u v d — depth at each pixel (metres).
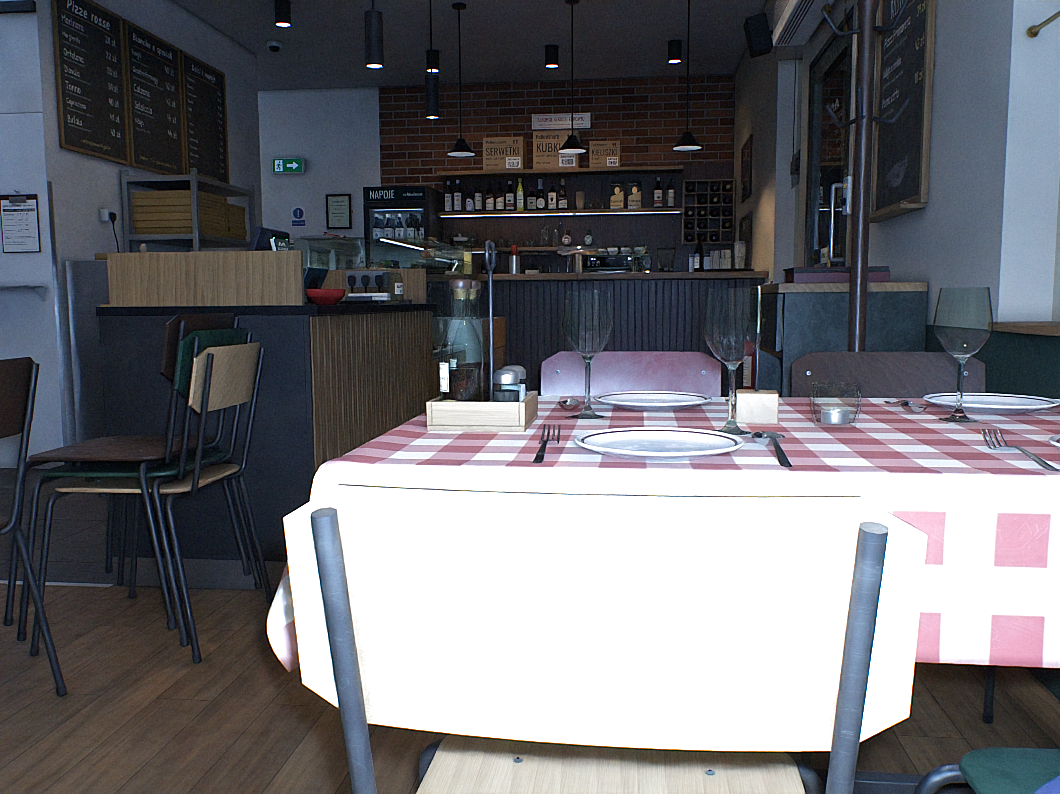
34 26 4.901
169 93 6.257
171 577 2.355
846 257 3.891
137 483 2.463
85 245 5.338
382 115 8.877
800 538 0.538
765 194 6.380
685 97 8.511
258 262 2.834
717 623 0.555
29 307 5.076
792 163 5.474
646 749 0.990
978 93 2.392
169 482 2.473
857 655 0.541
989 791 0.899
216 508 2.940
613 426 1.300
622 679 0.572
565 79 8.615
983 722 2.006
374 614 0.595
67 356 5.177
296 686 2.218
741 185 7.728
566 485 0.947
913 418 1.365
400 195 8.320
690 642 0.560
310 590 0.605
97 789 1.753
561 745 1.000
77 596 2.910
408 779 1.783
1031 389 2.058
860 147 2.373
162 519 2.353
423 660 0.595
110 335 2.921
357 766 0.615
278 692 2.184
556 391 2.069
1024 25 2.174
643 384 2.053
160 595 2.915
